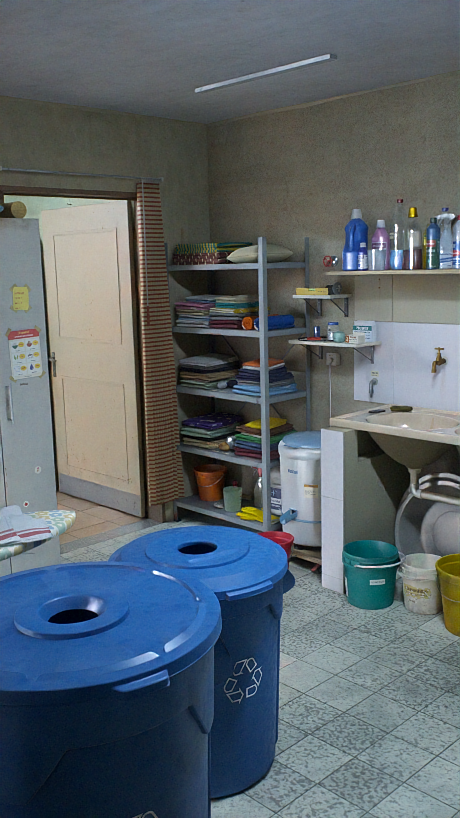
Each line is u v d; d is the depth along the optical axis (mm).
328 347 4741
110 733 1618
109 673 1611
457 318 4105
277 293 4969
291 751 2784
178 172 5084
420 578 3785
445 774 2636
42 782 1614
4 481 3965
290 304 4906
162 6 2826
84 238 5404
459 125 3961
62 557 4723
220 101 4500
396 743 2813
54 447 6339
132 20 2978
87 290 5463
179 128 5052
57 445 6000
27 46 3304
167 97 4354
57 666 1646
